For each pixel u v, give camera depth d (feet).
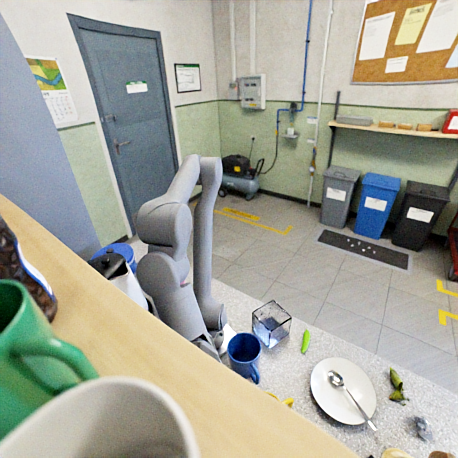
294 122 9.238
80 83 6.045
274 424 0.497
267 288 6.660
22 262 0.659
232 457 0.452
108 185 7.668
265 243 8.413
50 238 1.182
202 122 10.388
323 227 9.091
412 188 7.017
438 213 6.662
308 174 9.966
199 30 8.650
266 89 9.212
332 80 7.724
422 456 1.414
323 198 8.739
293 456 0.450
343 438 1.481
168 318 1.140
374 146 7.955
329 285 6.615
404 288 6.311
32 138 2.212
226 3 8.420
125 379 0.323
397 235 7.722
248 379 1.847
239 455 0.455
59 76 5.634
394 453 1.389
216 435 0.484
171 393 0.560
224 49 9.338
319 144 9.087
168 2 7.341
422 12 5.885
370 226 8.159
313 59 7.734
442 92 6.309
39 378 0.443
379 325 5.409
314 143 9.184
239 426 0.497
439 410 1.594
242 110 10.284
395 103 7.011
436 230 7.963
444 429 1.515
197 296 1.890
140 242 3.531
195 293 1.896
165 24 7.479
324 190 8.555
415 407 1.608
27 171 2.254
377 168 8.234
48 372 0.464
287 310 5.991
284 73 8.512
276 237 8.685
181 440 0.368
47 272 0.955
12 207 1.542
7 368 0.385
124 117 7.485
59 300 0.823
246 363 1.676
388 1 6.109
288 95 8.842
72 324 0.735
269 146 10.398
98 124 6.780
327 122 8.510
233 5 8.306
